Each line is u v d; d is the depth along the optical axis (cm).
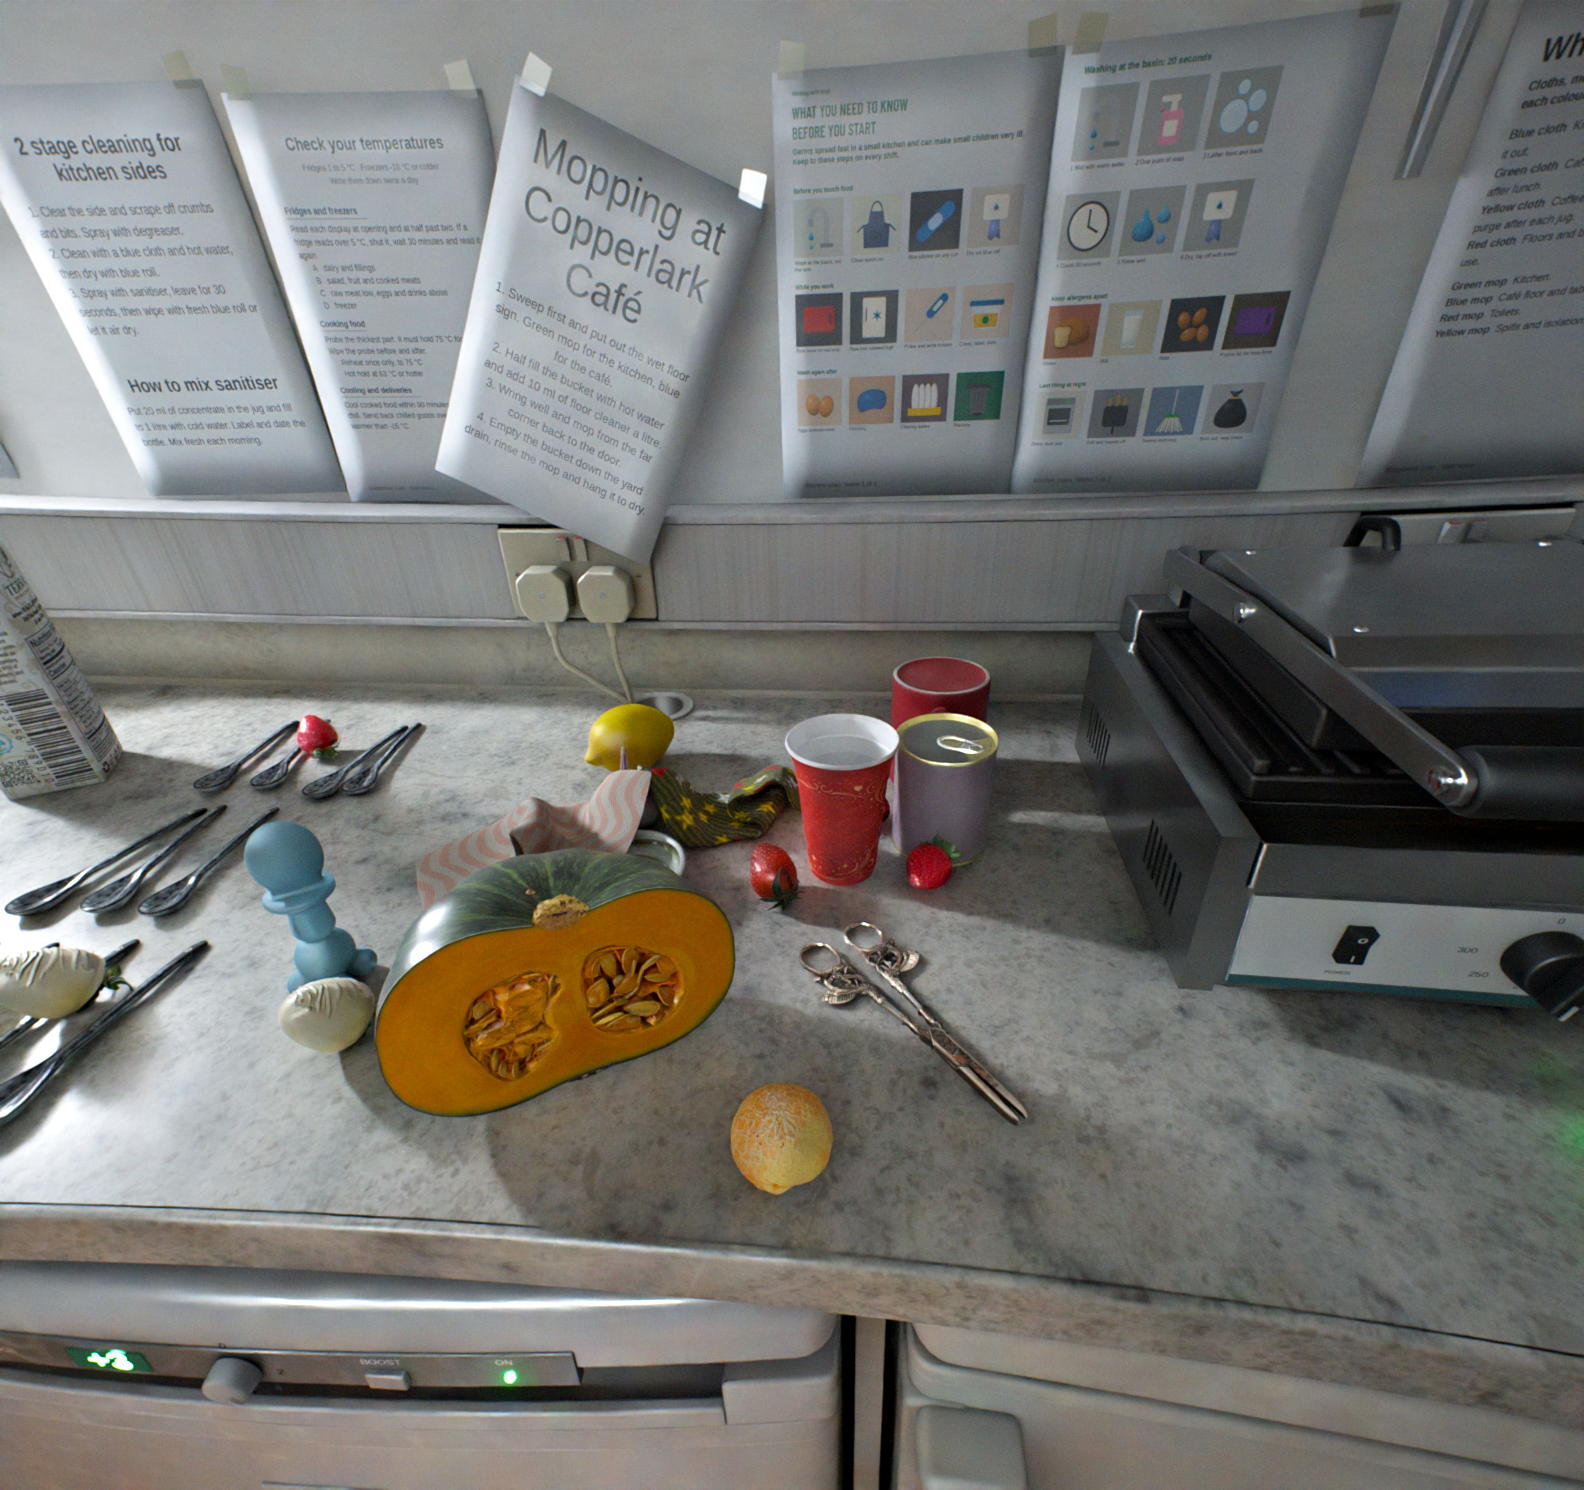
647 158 65.4
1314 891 43.5
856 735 59.4
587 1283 39.4
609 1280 39.1
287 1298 41.9
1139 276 66.5
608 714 72.0
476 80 65.4
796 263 68.4
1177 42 60.1
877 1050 46.6
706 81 63.7
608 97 64.9
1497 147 61.3
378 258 72.0
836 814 55.4
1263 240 64.8
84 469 85.0
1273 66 60.2
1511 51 59.1
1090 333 68.7
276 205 71.0
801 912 57.0
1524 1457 37.4
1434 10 58.6
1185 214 64.4
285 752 80.3
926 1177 40.0
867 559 75.6
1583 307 65.3
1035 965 52.0
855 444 74.7
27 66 69.0
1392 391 68.6
